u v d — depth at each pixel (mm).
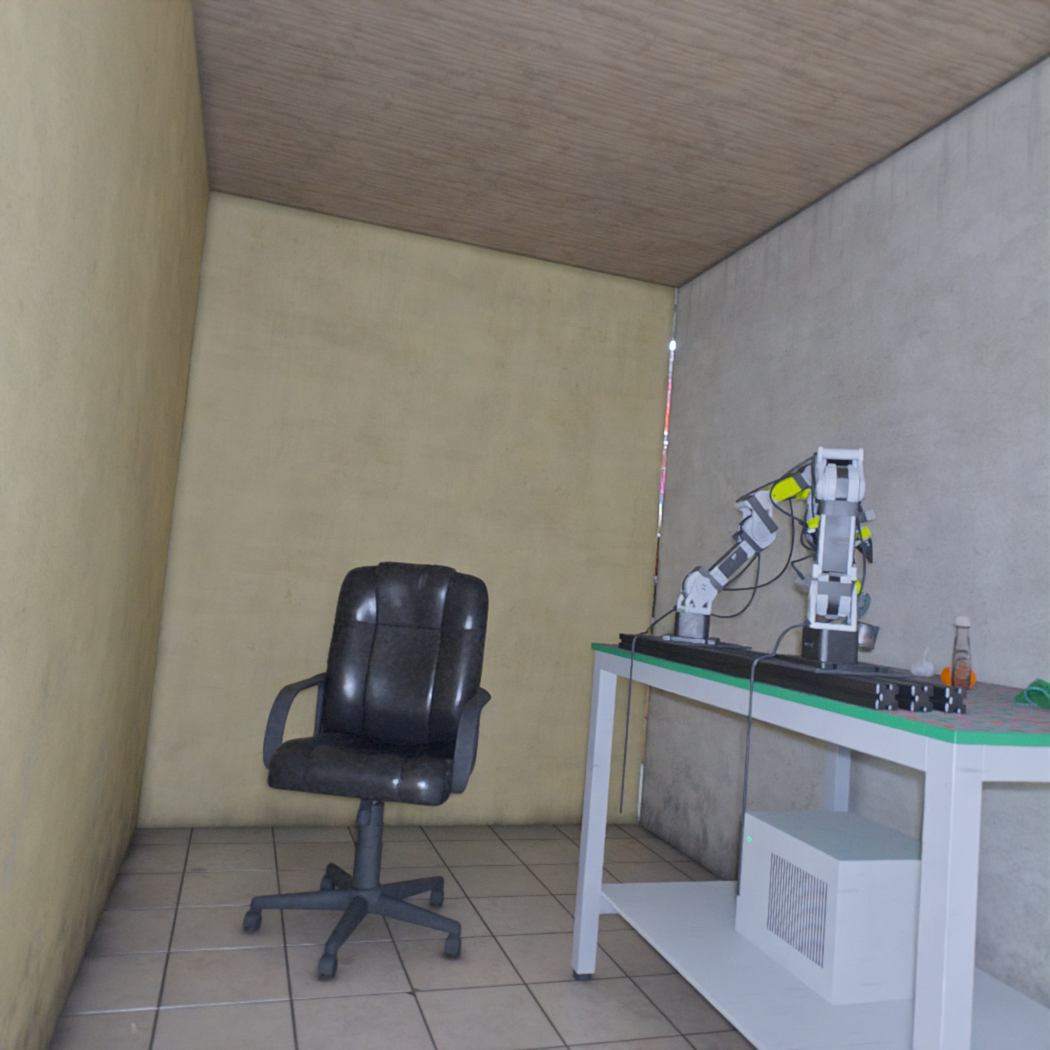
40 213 1045
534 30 2257
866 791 2531
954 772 1143
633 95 2513
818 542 1559
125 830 2826
